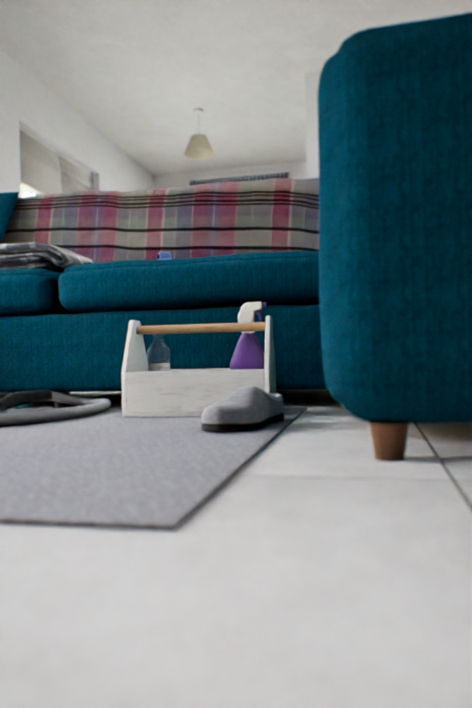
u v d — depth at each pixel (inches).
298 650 12.02
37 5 162.22
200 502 23.58
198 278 68.32
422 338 30.36
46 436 44.81
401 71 30.63
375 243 30.70
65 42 181.46
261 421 46.79
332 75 32.29
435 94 30.23
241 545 18.75
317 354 66.05
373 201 30.82
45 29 174.08
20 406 67.31
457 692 10.41
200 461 32.58
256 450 35.90
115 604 14.47
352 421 52.06
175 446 38.27
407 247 30.38
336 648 12.06
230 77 206.78
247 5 164.49
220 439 41.01
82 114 235.10
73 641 12.62
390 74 30.75
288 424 49.54
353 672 11.14
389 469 30.36
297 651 11.98
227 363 68.14
